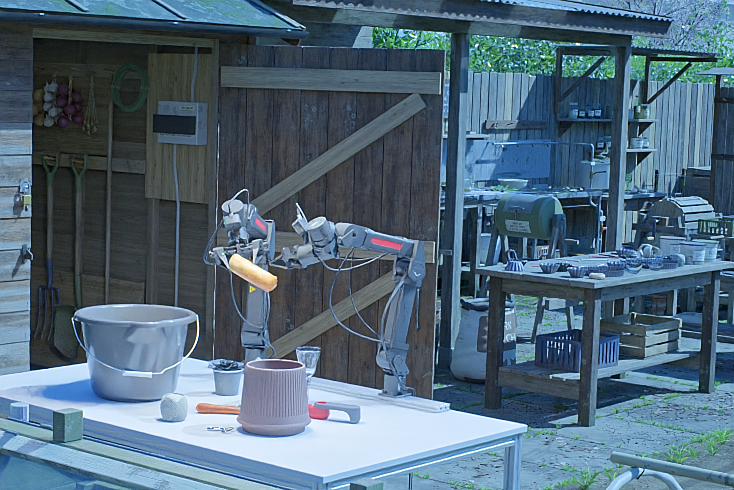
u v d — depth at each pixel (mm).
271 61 7581
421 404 4495
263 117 7619
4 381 4716
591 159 14512
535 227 11001
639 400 9033
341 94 7477
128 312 4699
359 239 4430
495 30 9725
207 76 7983
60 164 8734
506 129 14235
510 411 8603
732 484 2358
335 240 4397
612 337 8703
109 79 8391
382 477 3891
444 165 13535
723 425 8420
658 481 7165
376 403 4575
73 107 8500
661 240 9430
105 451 3251
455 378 9526
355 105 7458
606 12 10154
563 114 14957
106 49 8537
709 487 7089
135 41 7323
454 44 9487
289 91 7563
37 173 8966
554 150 14888
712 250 9245
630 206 14906
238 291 7741
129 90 8440
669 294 10816
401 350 4555
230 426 4206
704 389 9322
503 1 9241
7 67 6716
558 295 8354
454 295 9627
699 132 17125
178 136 8033
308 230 4361
